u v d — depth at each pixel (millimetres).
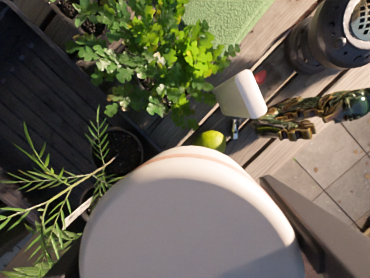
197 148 71
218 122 337
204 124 337
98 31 264
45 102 324
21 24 282
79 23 229
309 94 330
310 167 1210
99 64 207
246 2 295
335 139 1174
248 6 296
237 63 317
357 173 1225
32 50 306
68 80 317
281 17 304
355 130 1165
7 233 493
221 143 292
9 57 306
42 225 105
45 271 165
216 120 336
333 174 1222
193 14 297
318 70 308
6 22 264
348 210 1278
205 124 337
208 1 294
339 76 332
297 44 293
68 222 231
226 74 321
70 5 256
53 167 345
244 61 317
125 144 268
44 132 335
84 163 344
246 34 305
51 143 339
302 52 292
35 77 313
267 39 311
